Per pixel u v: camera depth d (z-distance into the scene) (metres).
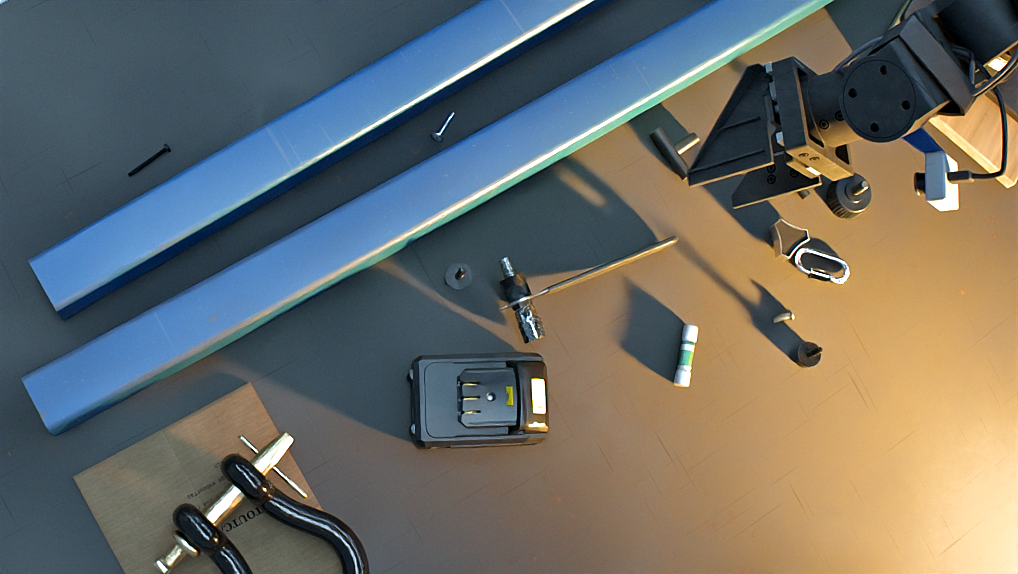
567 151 1.170
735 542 1.097
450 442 1.096
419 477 1.116
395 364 1.144
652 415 1.130
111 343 1.098
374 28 1.230
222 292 1.110
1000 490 1.105
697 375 1.140
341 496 1.112
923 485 1.108
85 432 1.126
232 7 1.235
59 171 1.191
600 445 1.123
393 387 1.138
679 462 1.118
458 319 1.155
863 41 1.230
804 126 0.944
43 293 1.160
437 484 1.115
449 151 1.145
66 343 1.148
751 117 0.987
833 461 1.116
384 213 1.129
